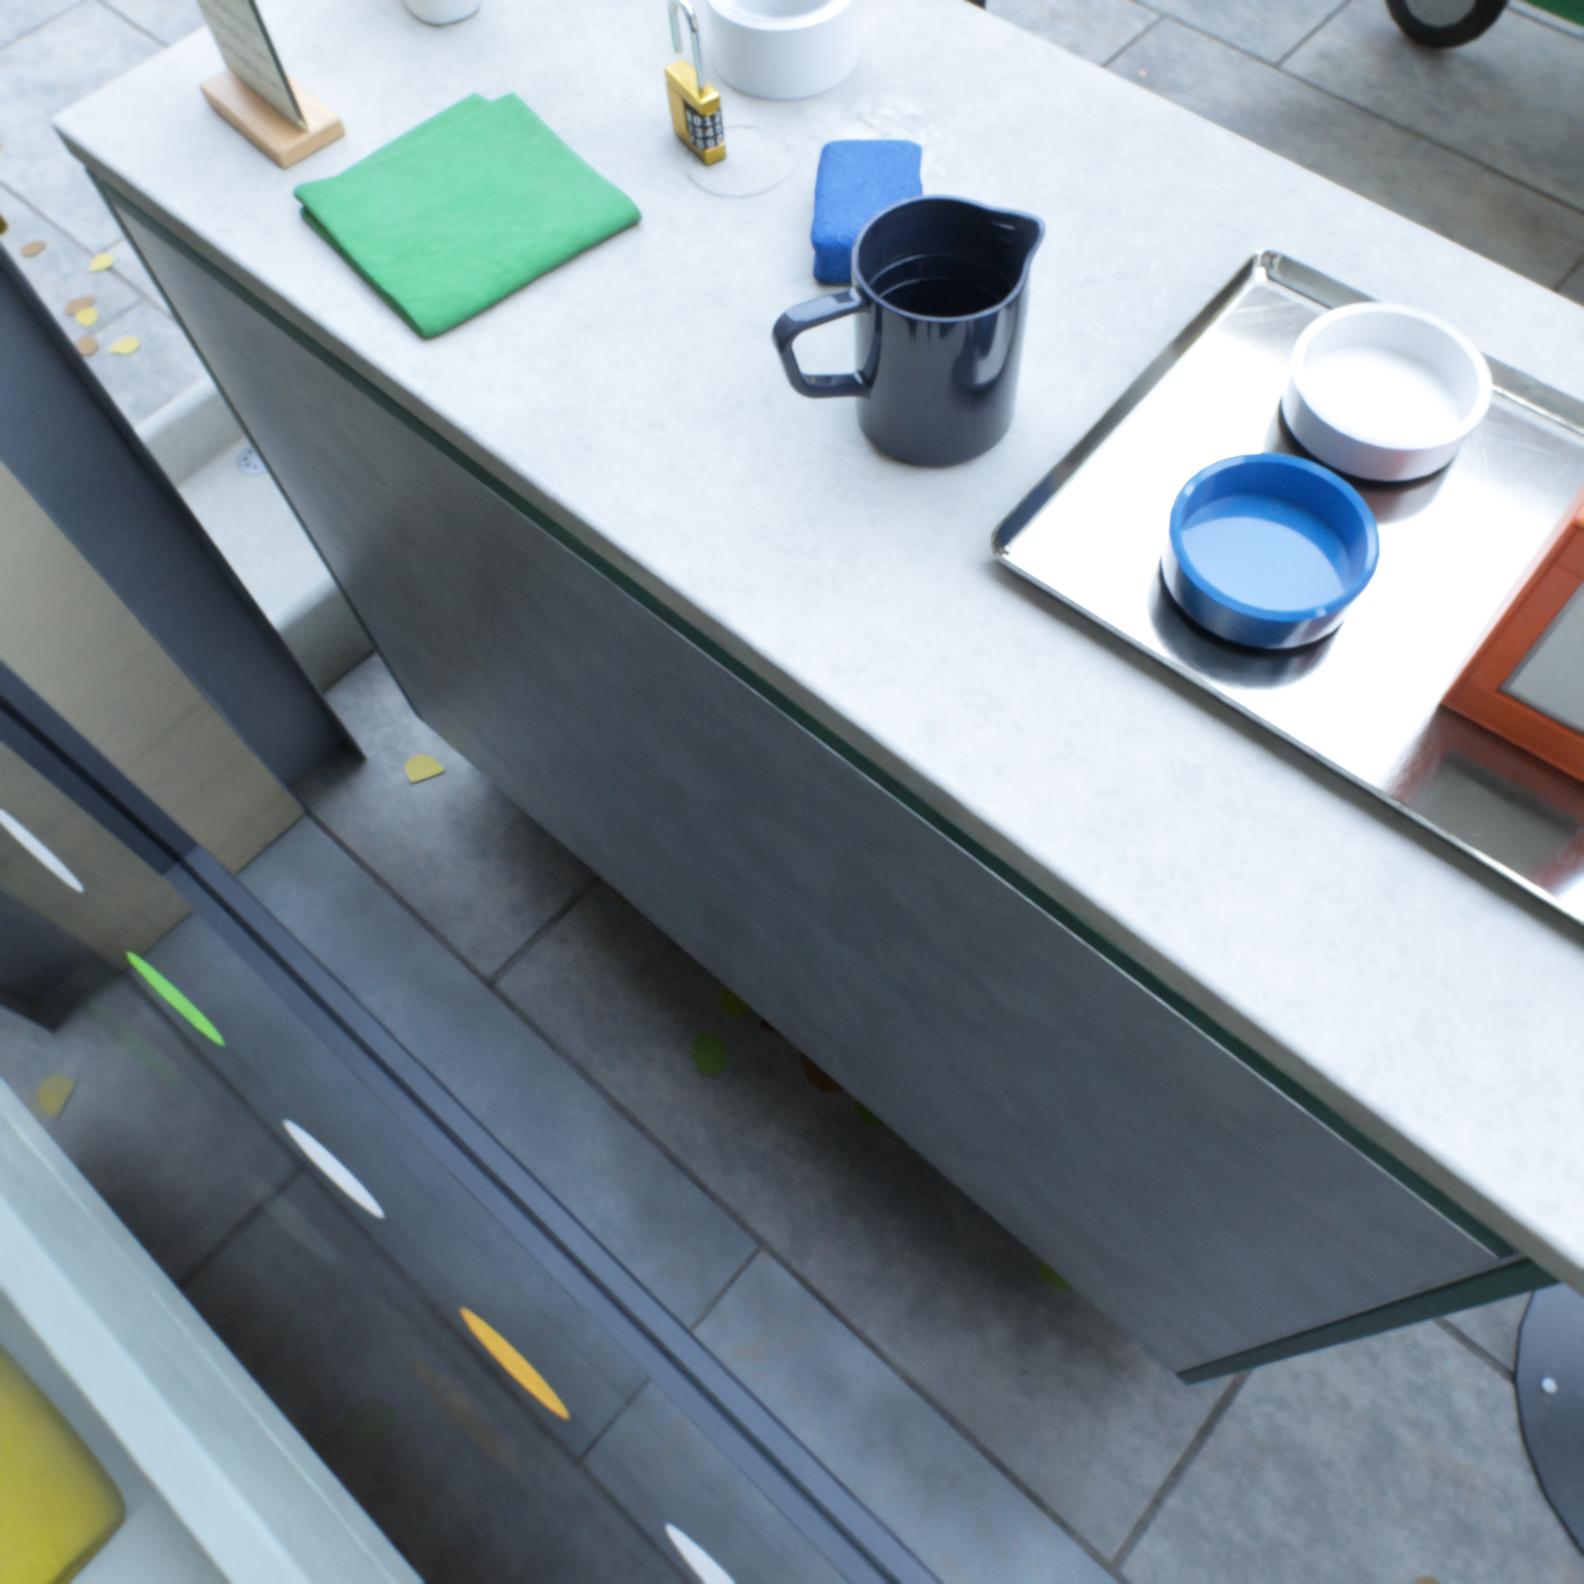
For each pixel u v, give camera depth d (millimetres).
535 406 754
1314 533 682
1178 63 2286
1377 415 718
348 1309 776
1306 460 674
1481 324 765
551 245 797
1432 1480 1281
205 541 1305
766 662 677
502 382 763
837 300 644
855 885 839
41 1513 472
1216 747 641
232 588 1403
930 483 721
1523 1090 560
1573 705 587
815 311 640
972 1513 1278
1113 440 726
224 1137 902
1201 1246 871
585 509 718
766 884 991
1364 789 620
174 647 1389
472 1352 996
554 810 1377
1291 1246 750
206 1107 940
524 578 868
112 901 1601
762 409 749
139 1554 476
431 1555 530
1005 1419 1316
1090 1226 1042
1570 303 771
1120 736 645
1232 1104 662
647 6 925
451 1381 845
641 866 1268
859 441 736
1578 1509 1260
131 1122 722
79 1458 483
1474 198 2112
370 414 848
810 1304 1370
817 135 857
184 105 888
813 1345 1351
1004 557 675
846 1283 1379
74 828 1369
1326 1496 1277
